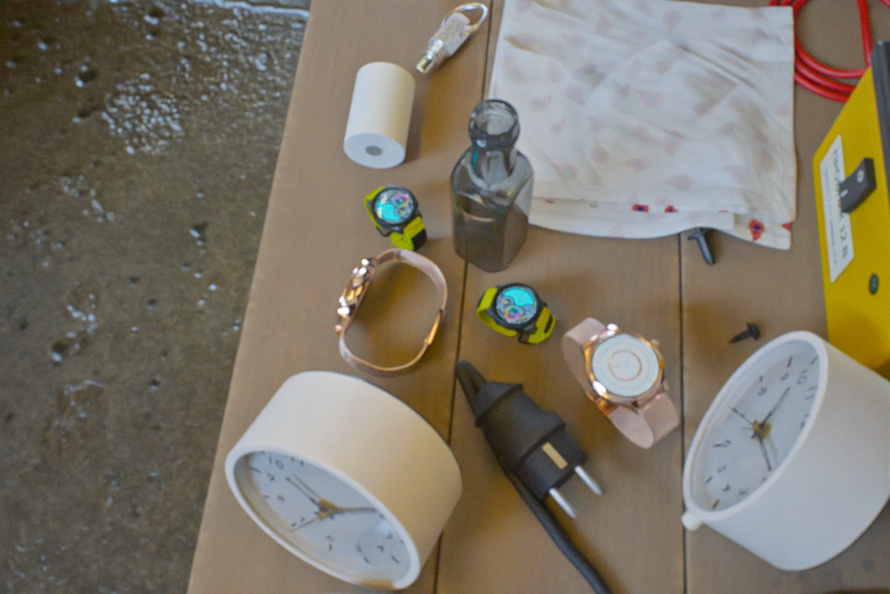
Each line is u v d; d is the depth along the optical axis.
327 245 0.582
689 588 0.486
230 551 0.500
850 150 0.524
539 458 0.481
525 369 0.542
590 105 0.618
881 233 0.472
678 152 0.596
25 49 1.794
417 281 0.569
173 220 1.614
